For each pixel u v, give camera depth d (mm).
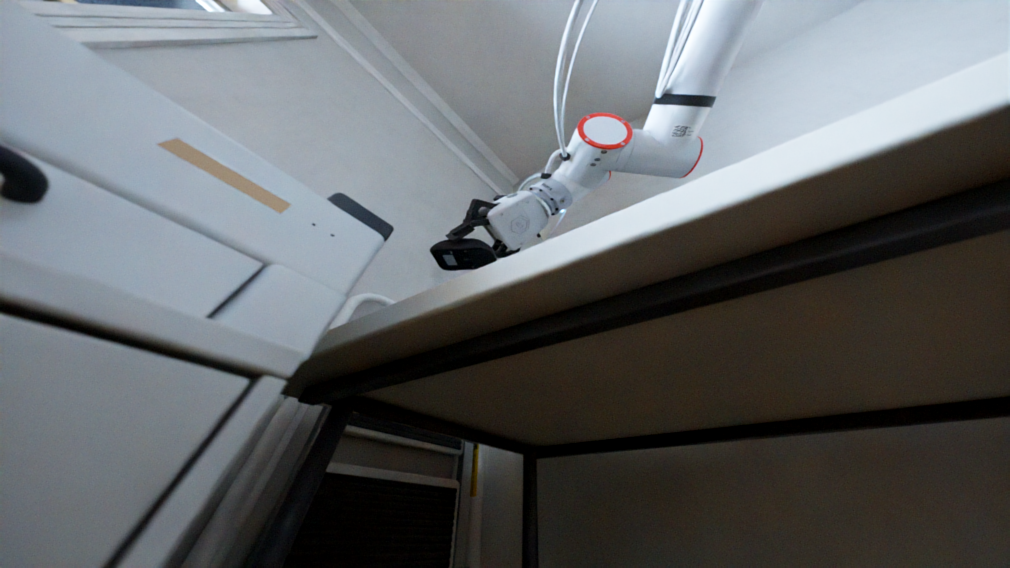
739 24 382
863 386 370
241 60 859
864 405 422
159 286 151
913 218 165
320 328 205
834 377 351
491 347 269
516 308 254
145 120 187
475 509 642
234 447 128
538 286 231
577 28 1573
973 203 155
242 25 905
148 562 100
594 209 1424
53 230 134
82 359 109
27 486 91
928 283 220
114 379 113
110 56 606
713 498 539
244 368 145
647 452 639
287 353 160
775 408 438
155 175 177
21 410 96
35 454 94
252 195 215
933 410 410
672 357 318
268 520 413
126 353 118
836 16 1516
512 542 652
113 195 155
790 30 1566
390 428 599
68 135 156
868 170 154
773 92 1334
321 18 1276
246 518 411
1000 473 412
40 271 112
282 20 1069
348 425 545
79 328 117
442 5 1513
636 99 1825
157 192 173
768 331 275
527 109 1878
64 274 116
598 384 379
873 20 1324
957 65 923
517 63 1695
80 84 171
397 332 288
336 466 496
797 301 240
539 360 329
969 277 215
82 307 115
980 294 229
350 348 315
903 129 146
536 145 2052
